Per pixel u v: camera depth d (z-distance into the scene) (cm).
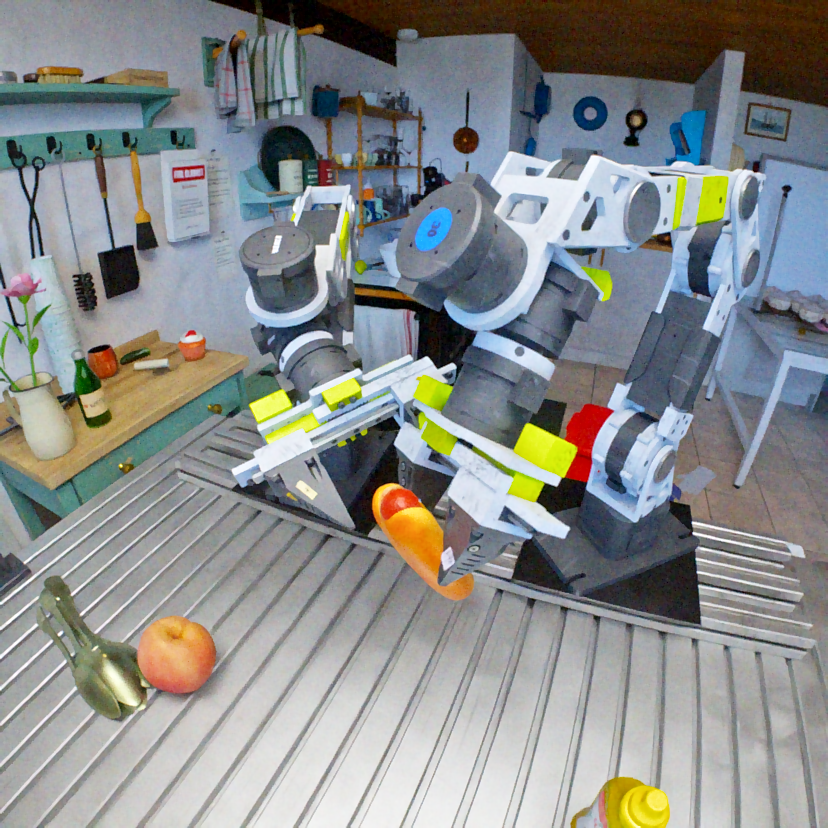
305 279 36.3
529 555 56.3
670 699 42.9
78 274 98.0
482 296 25.4
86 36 82.9
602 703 43.2
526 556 56.2
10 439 81.6
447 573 29.2
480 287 24.8
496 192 24.4
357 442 68.1
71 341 92.4
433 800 35.3
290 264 33.9
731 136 190.3
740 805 32.3
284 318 37.3
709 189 31.6
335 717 42.1
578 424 161.9
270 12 135.8
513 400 28.5
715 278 41.4
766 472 210.5
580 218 24.7
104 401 86.5
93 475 81.7
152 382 105.5
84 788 32.3
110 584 54.3
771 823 30.2
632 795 24.6
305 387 37.8
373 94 188.3
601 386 292.4
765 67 183.0
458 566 28.6
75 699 40.0
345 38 179.6
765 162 206.7
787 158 200.9
